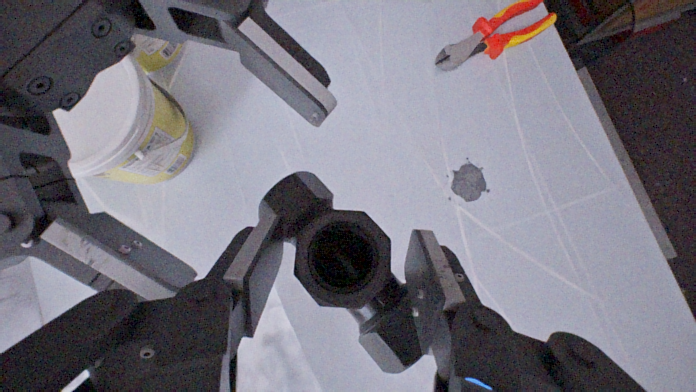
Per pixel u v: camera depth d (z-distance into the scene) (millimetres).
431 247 91
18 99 75
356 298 81
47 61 74
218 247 353
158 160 305
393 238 364
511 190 380
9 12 70
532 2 397
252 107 378
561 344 60
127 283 78
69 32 74
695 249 1205
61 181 88
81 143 242
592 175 388
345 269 123
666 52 1322
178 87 377
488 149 385
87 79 89
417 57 398
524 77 402
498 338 60
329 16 400
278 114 378
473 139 386
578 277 368
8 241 70
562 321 360
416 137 383
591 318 363
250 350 339
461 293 73
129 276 78
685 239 1209
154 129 276
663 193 1231
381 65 393
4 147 71
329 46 394
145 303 66
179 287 83
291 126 376
